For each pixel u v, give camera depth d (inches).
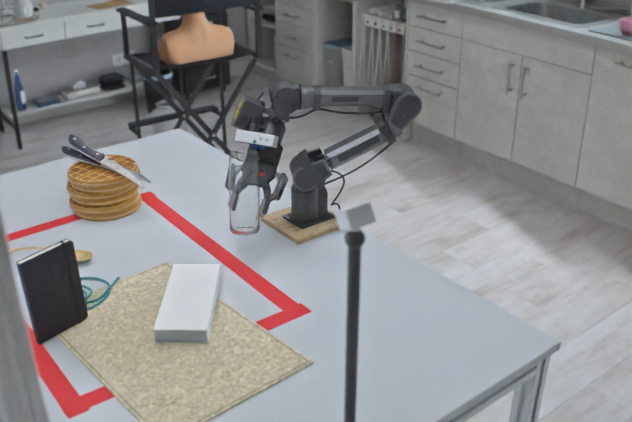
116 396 49.03
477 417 92.73
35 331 53.47
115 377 50.80
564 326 109.89
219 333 55.48
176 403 48.52
